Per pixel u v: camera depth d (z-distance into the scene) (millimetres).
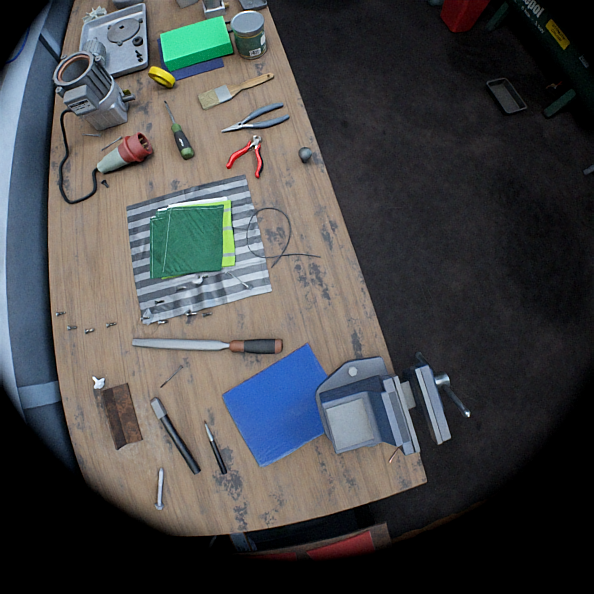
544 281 1472
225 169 709
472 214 1592
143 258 646
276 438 529
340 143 1733
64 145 742
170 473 516
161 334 598
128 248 654
